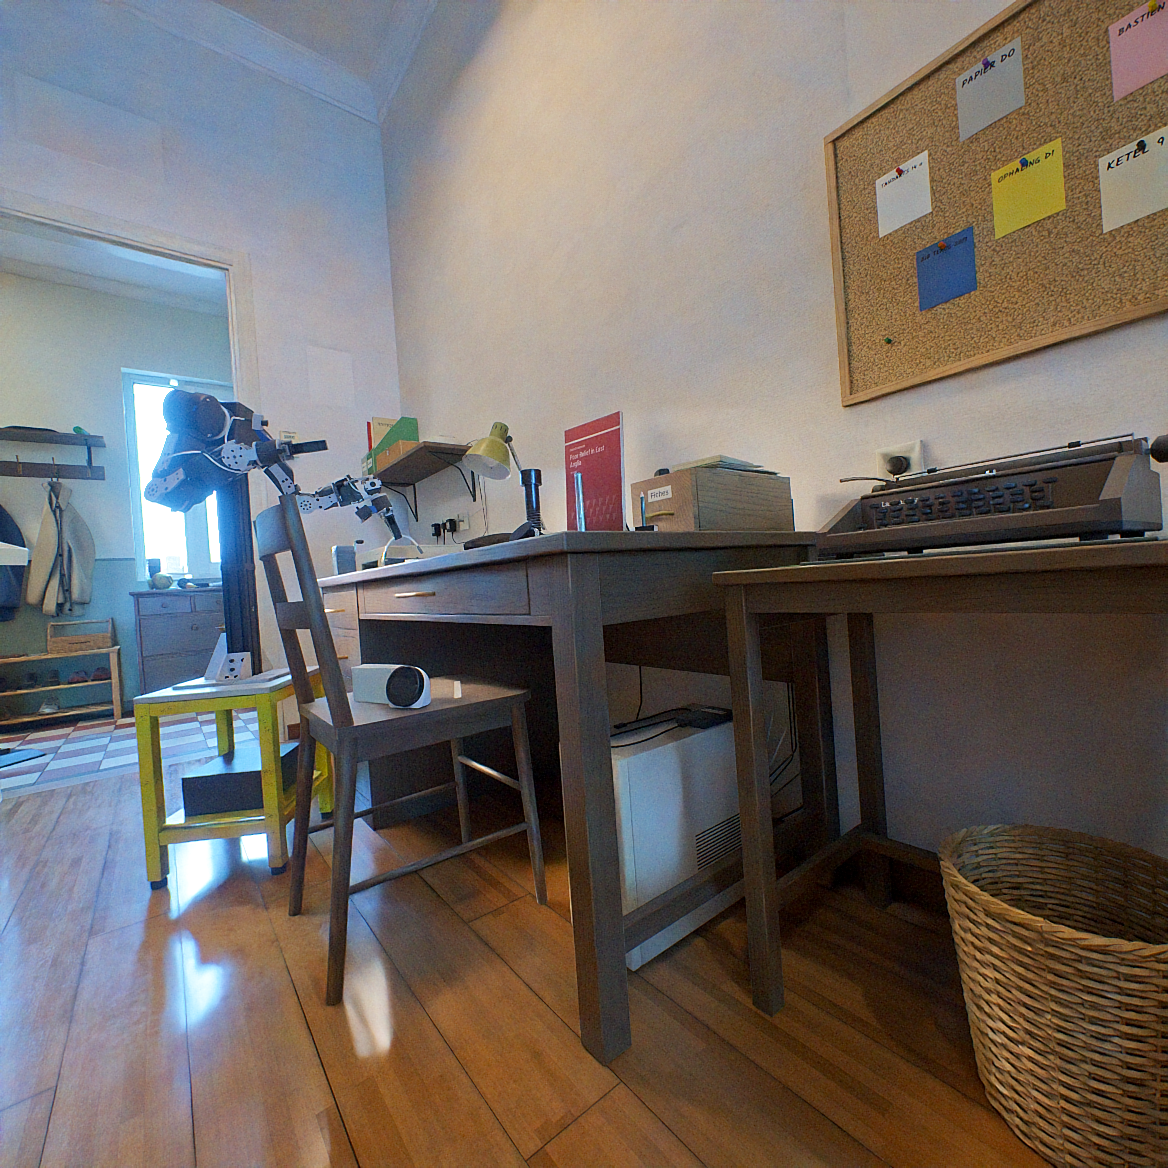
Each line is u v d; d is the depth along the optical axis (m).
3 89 2.176
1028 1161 0.609
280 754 1.547
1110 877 0.721
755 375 1.302
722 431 1.386
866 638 1.059
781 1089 0.713
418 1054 0.807
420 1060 0.796
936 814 1.049
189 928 1.165
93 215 2.316
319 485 2.835
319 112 2.909
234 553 1.501
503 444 1.659
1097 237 0.819
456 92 2.379
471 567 1.059
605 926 0.773
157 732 1.361
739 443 1.348
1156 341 0.786
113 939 1.145
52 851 1.600
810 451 1.205
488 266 2.251
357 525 2.944
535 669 1.942
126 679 3.815
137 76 2.440
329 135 2.935
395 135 2.940
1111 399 0.826
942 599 0.621
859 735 1.078
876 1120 0.665
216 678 1.435
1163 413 0.785
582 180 1.755
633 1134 0.669
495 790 1.827
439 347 2.663
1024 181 0.880
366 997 0.929
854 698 1.082
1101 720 0.856
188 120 2.550
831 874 1.149
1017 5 0.871
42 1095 0.782
